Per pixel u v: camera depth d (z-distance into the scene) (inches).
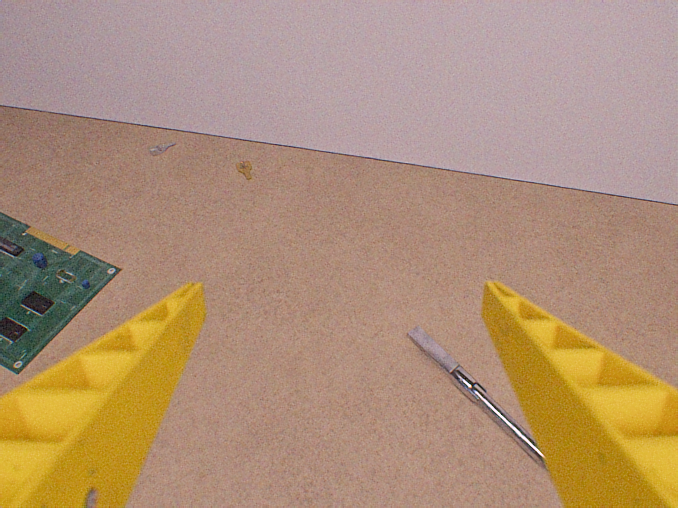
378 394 20.48
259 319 22.51
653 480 2.49
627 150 26.86
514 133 27.27
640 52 22.78
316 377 20.83
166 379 4.30
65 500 2.70
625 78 23.84
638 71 23.47
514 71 24.55
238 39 25.70
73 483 2.79
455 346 22.14
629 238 27.07
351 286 23.98
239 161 29.48
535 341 4.02
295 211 27.04
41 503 2.48
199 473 18.11
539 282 24.74
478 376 21.24
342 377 20.89
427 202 28.04
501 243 26.31
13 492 2.84
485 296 5.43
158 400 4.11
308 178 28.82
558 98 25.25
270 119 29.30
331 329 22.37
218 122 30.11
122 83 29.04
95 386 3.91
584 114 25.68
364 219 26.92
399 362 21.48
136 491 17.58
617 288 24.75
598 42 22.77
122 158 29.12
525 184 29.50
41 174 27.90
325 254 25.19
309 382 20.66
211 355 21.22
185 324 4.83
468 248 25.96
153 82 28.63
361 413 19.92
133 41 26.77
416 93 26.41
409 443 19.24
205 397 20.00
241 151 30.08
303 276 24.21
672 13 21.26
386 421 19.76
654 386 3.36
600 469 2.96
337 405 20.08
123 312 22.35
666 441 2.80
